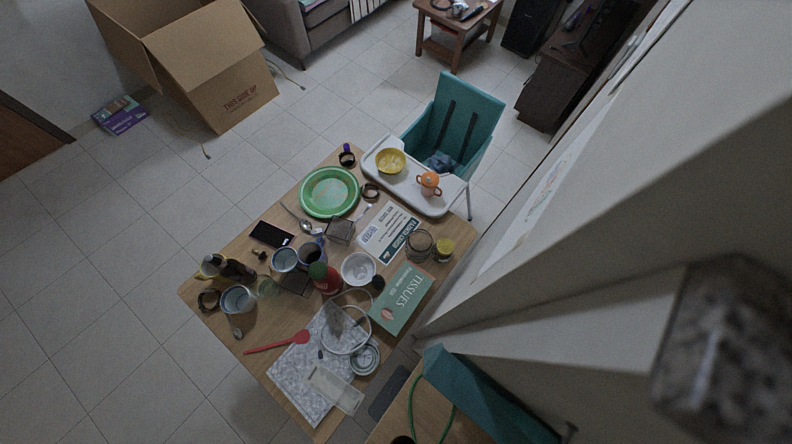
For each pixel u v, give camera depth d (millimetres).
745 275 102
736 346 92
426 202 1074
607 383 140
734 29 139
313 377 841
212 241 1781
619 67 647
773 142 81
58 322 1556
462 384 378
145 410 1401
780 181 86
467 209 1763
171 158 2034
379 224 1062
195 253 1745
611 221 137
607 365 128
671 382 96
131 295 1628
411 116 2282
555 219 219
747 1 149
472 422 712
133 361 1489
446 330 695
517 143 2200
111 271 1682
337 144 2137
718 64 128
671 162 106
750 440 81
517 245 292
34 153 1945
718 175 95
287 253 963
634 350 120
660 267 138
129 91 2157
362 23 2774
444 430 698
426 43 2475
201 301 915
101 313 1582
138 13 1817
